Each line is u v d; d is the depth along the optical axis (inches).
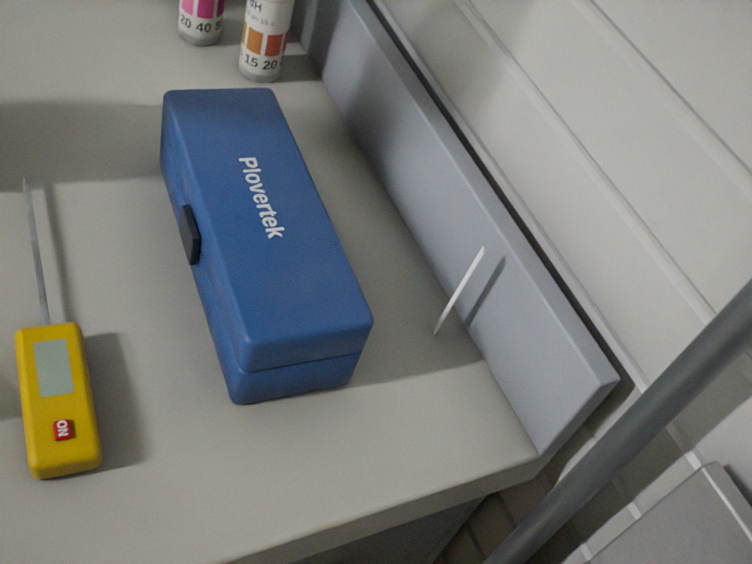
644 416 14.59
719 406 15.45
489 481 18.71
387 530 20.56
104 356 17.62
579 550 20.10
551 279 18.20
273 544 15.94
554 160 18.48
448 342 20.39
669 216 15.76
